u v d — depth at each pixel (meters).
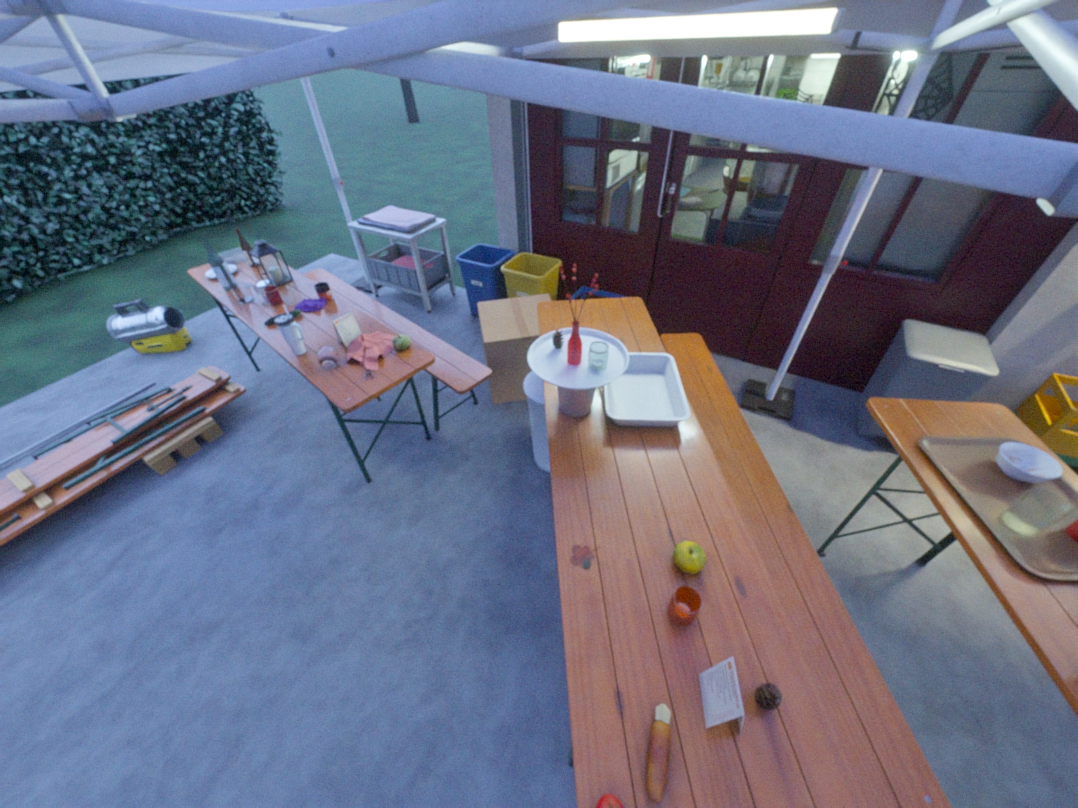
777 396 2.799
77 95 1.142
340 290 3.263
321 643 1.811
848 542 2.058
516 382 2.820
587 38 2.033
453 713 1.608
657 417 1.572
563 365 1.562
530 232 3.428
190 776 1.501
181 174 5.247
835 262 2.140
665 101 0.475
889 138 0.402
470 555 2.085
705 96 0.454
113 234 4.995
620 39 2.004
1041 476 1.319
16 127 4.161
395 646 1.791
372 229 3.532
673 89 0.466
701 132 0.477
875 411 1.659
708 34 1.804
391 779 1.474
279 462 2.589
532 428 2.286
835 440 2.545
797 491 2.287
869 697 1.214
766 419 2.699
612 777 0.887
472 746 1.533
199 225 5.804
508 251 3.529
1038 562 1.185
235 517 2.305
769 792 0.860
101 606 1.968
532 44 2.313
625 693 0.996
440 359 2.533
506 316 2.781
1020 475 1.354
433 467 2.512
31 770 1.531
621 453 1.545
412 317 3.827
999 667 1.650
